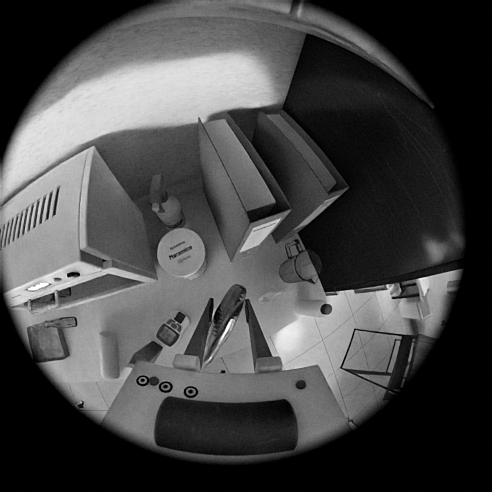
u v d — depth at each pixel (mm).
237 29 183
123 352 381
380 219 258
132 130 321
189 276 409
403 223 206
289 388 63
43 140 193
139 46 159
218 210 451
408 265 205
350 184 312
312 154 333
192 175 584
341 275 420
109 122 269
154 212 577
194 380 71
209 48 212
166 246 384
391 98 141
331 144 319
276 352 1151
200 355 106
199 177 588
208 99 334
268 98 381
